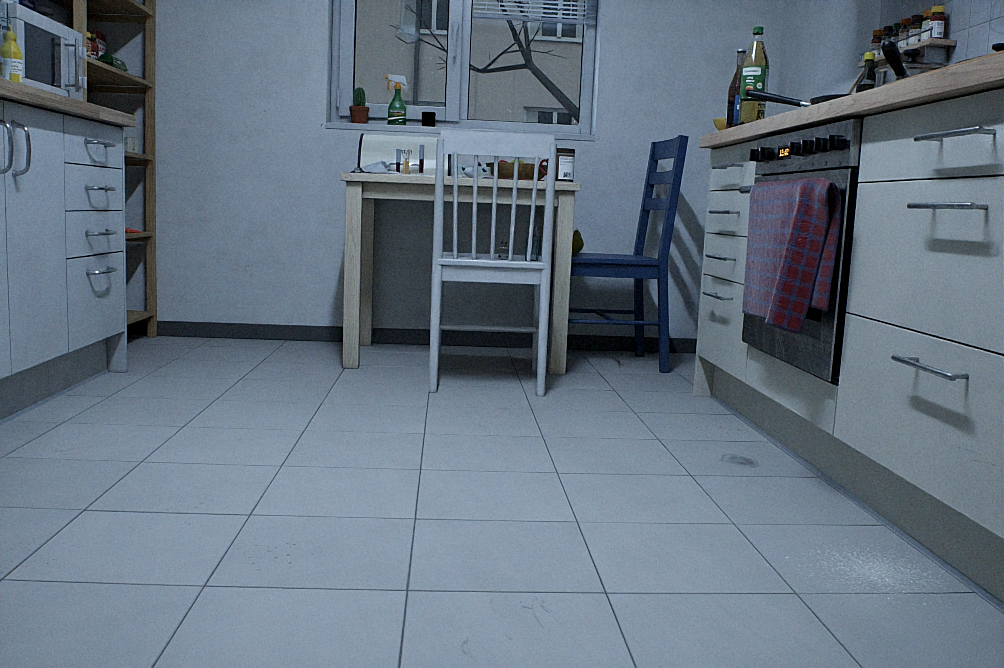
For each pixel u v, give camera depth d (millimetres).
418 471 2059
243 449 2171
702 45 3831
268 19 3698
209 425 2383
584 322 3426
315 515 1737
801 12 3626
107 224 2814
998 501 1346
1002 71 1305
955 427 1473
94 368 2907
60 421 2346
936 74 1492
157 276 3828
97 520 1651
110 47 3671
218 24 3687
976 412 1415
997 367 1363
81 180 2596
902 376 1657
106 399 2624
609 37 3801
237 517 1707
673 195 3385
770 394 2339
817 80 3451
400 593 1404
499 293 3937
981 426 1400
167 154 3753
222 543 1572
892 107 1699
